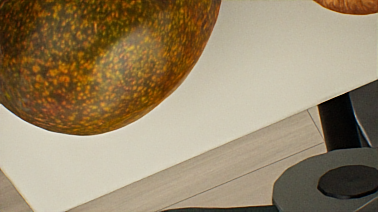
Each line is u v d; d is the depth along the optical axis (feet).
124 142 1.572
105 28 1.204
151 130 1.561
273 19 1.465
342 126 1.761
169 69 1.265
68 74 1.211
